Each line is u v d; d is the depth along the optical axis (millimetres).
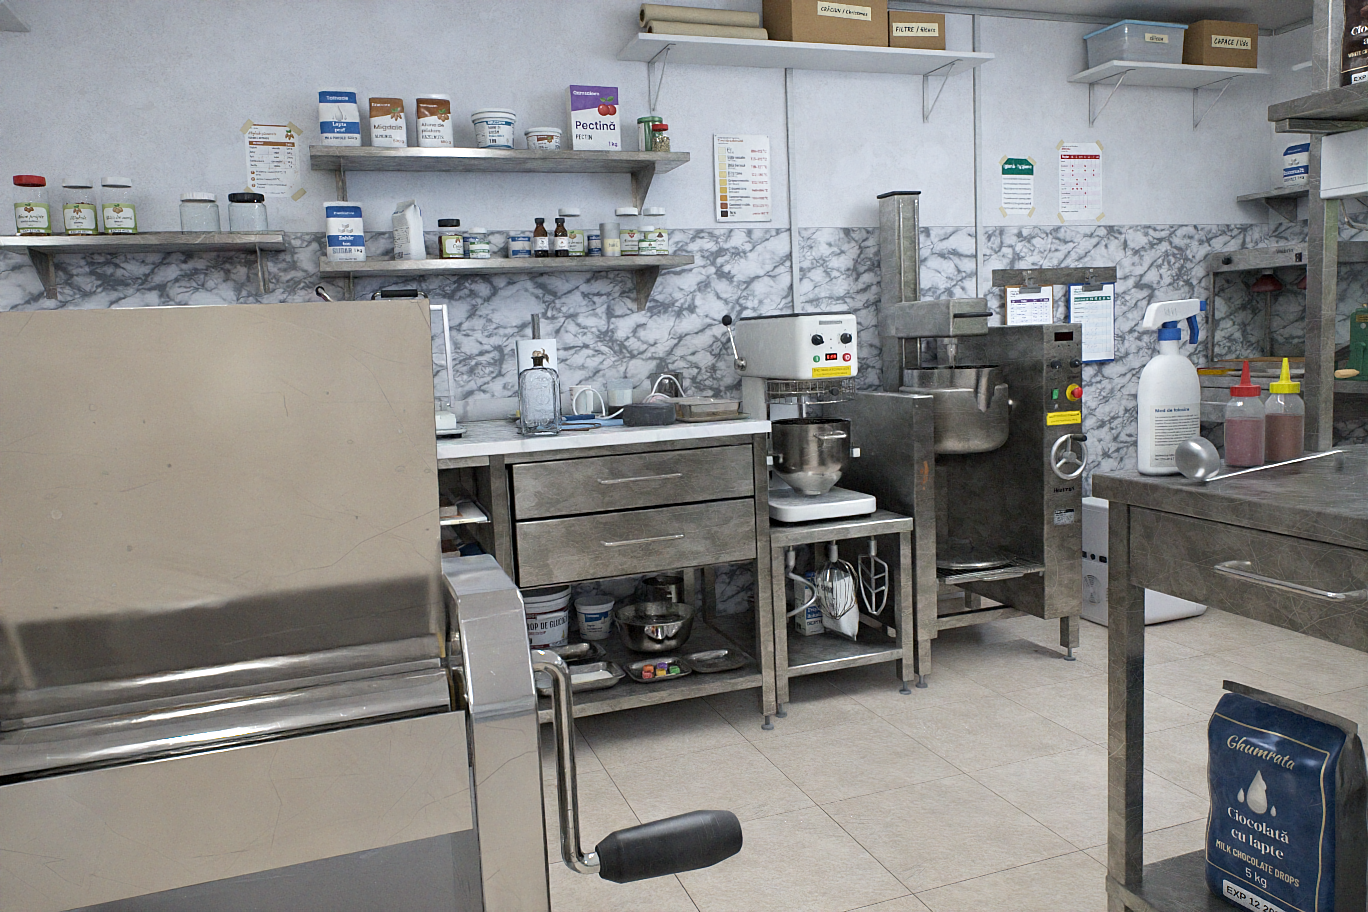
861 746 2762
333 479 348
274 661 363
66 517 323
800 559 3706
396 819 332
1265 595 1335
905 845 2227
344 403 340
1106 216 4027
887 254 3557
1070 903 1979
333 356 334
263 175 2990
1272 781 1486
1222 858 1575
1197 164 4157
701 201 3454
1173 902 1591
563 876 2163
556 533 2635
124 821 305
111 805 303
